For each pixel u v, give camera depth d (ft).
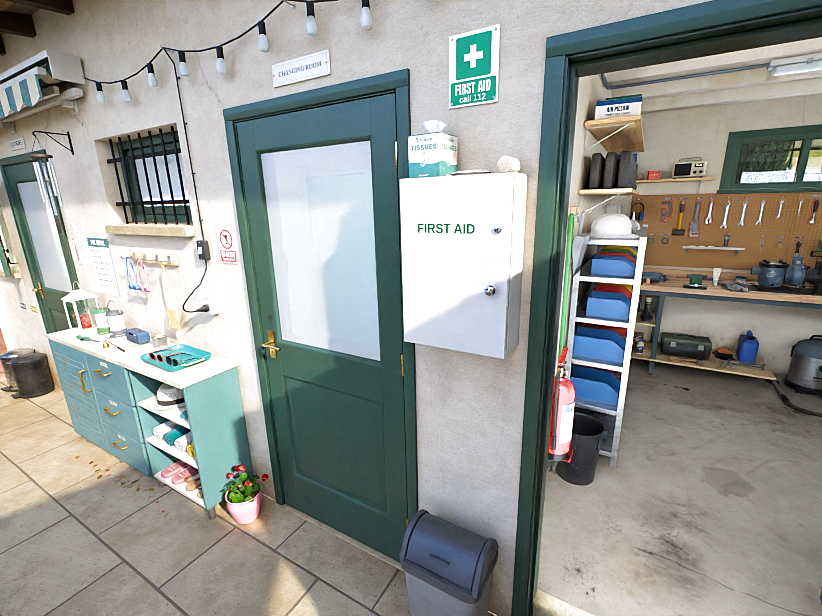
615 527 6.781
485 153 3.969
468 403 4.790
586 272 8.080
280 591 5.788
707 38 3.039
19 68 7.557
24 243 11.078
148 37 6.213
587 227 9.173
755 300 10.797
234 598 5.697
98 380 7.939
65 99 7.657
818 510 7.053
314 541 6.630
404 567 4.737
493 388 4.565
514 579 5.018
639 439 9.246
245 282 6.443
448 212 3.793
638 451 8.808
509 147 3.837
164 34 6.004
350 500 6.427
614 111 6.874
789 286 11.394
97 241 8.759
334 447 6.321
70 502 7.637
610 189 7.020
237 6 5.147
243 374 7.108
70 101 7.745
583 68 3.565
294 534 6.780
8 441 9.720
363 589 5.786
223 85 5.622
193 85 5.945
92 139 7.842
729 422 9.864
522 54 3.586
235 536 6.769
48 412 11.092
